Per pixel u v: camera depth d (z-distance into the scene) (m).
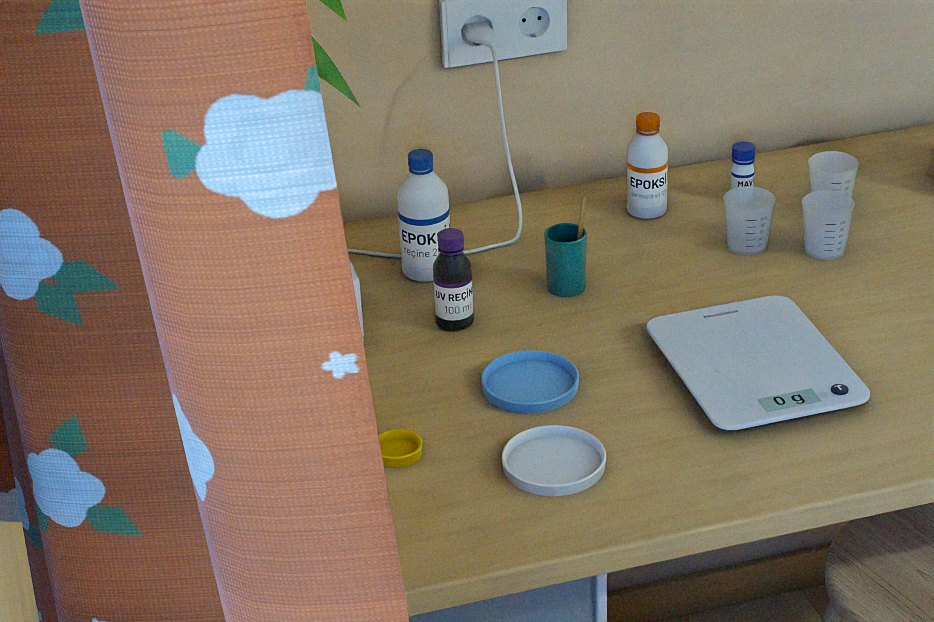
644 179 2.178
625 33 2.235
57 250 0.569
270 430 0.460
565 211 2.235
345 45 2.141
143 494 0.616
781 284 2.065
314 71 0.410
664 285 2.074
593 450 1.802
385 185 2.248
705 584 2.711
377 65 2.165
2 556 1.154
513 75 2.221
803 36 2.307
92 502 0.618
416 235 2.067
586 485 1.751
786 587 2.761
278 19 0.404
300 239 0.432
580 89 2.256
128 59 0.411
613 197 2.261
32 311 0.581
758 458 1.785
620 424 1.843
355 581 0.484
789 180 2.280
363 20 2.132
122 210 0.562
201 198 0.427
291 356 0.448
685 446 1.807
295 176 0.423
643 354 1.953
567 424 1.847
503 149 2.268
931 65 2.382
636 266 2.113
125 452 0.608
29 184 0.558
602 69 2.251
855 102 2.378
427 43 2.169
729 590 2.731
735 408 1.828
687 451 1.799
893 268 2.086
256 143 0.419
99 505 0.619
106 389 0.595
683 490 1.746
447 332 2.007
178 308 0.447
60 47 0.535
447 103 2.216
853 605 2.061
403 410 1.881
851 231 2.163
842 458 1.779
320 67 1.145
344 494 0.469
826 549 2.745
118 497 0.617
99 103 0.544
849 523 2.189
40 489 0.621
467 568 1.659
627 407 1.869
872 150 2.342
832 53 2.331
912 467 1.762
